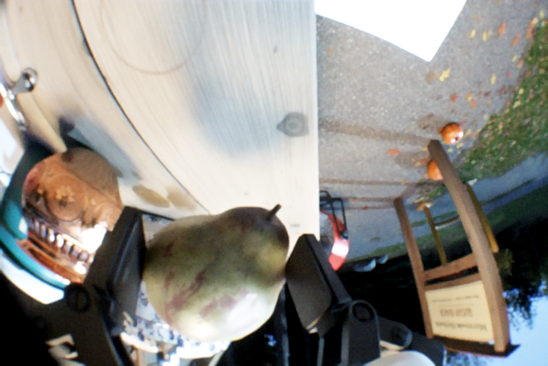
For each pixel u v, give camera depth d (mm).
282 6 82
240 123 132
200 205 224
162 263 54
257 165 168
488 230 1799
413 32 274
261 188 197
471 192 2212
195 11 76
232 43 92
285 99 122
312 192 212
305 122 138
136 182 176
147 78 96
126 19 67
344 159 1537
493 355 365
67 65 67
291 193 209
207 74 103
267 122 134
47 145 110
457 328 854
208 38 88
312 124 140
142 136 129
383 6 244
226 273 62
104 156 140
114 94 97
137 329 109
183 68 97
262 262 75
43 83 63
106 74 85
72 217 69
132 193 195
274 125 137
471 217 1015
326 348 52
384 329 53
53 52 54
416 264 1688
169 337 127
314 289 67
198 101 115
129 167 156
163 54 88
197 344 146
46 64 56
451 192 1222
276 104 124
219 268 62
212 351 158
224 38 90
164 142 137
